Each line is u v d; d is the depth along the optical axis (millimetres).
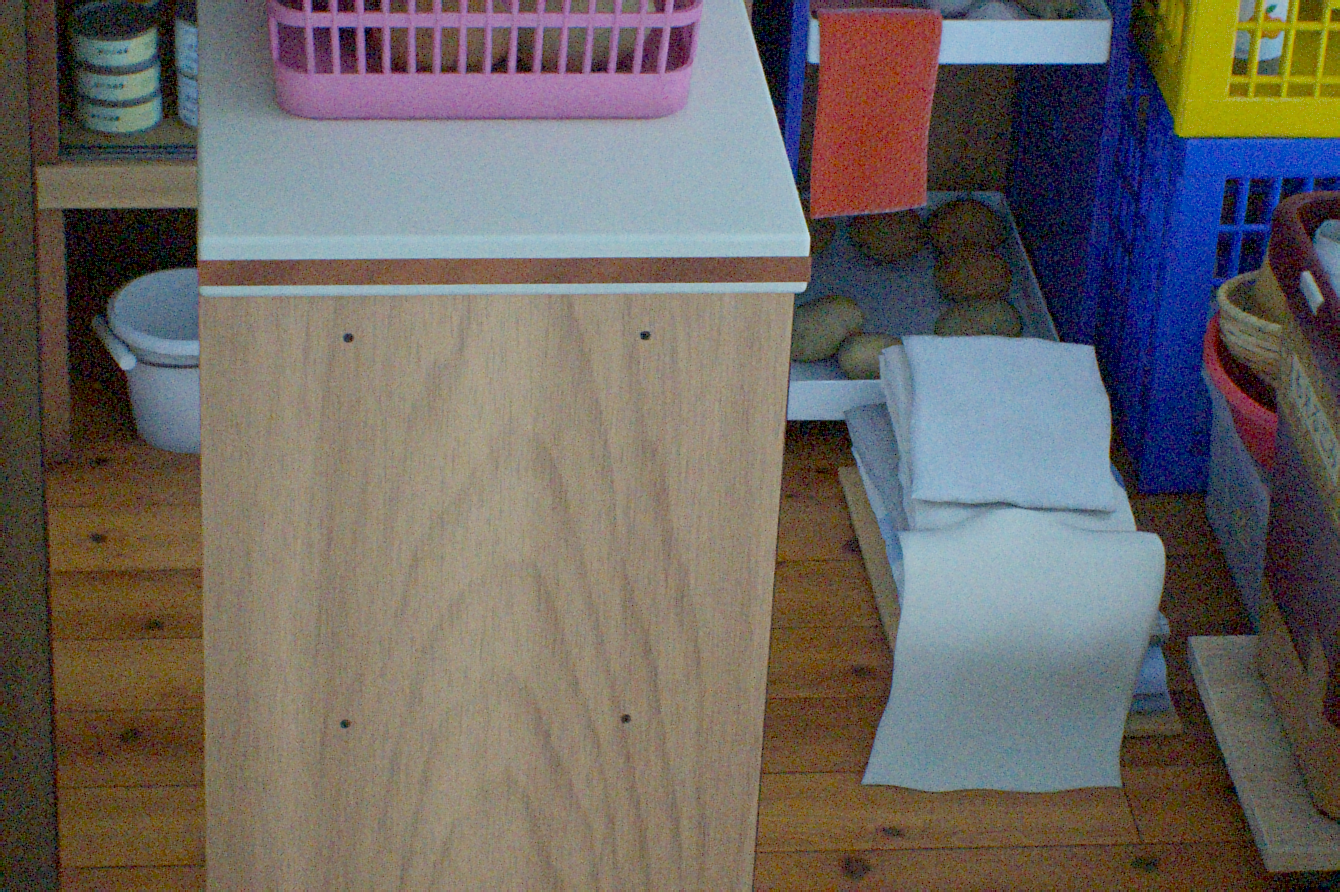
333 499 2136
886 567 3547
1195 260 3570
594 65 2210
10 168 2415
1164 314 3594
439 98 2163
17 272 2451
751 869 2288
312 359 2091
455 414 2117
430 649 2190
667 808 2260
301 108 2160
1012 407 3489
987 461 3409
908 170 3572
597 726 2227
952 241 3946
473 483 2140
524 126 2173
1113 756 3327
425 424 2118
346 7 2212
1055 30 3521
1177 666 3450
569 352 2105
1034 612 3311
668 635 2201
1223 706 3266
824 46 3502
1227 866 3205
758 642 2210
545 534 2160
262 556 2149
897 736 3315
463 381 2107
